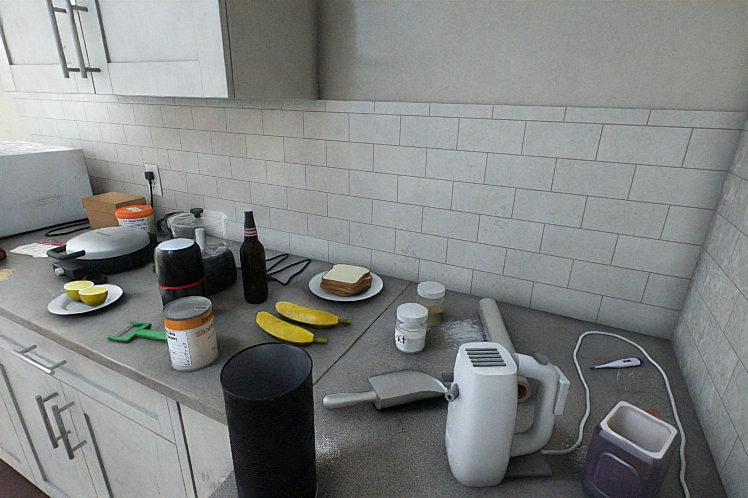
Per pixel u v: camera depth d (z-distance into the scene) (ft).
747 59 2.251
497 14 2.729
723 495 1.733
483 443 1.642
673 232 2.652
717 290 2.237
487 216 3.180
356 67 3.300
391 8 3.028
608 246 2.855
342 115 3.474
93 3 2.924
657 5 2.349
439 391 2.288
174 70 2.775
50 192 4.782
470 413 1.607
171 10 2.654
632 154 2.618
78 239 3.654
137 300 3.234
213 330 2.484
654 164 2.582
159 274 2.740
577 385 2.386
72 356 3.028
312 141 3.695
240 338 2.764
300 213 4.028
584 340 2.840
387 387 2.285
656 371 2.529
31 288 3.387
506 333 2.647
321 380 2.374
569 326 3.013
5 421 4.285
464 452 1.678
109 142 5.059
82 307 3.078
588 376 2.467
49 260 3.952
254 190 4.210
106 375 2.865
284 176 3.971
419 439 1.980
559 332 2.931
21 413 4.032
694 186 2.524
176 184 4.737
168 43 2.756
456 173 3.183
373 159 3.473
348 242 3.873
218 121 4.133
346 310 3.161
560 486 1.755
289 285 3.555
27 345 3.372
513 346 2.539
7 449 4.705
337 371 2.456
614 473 1.575
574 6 2.526
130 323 2.910
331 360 2.557
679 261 2.688
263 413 1.332
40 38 3.374
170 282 2.733
